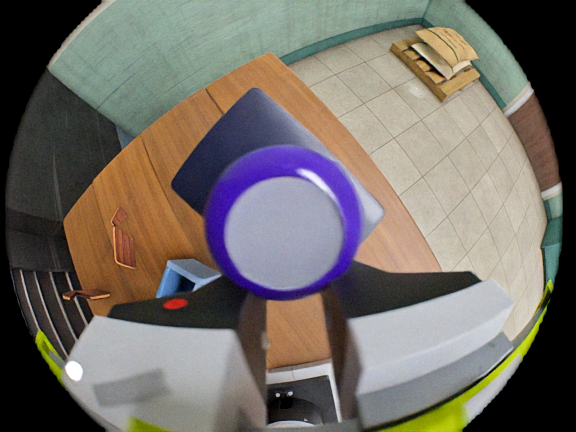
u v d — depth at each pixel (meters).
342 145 0.359
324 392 0.273
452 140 1.281
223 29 0.885
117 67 0.693
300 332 0.323
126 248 0.328
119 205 0.372
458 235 1.191
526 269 1.077
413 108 1.329
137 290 0.346
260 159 0.053
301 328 0.323
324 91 1.380
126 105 0.931
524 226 1.136
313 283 0.058
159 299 0.054
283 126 0.108
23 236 0.252
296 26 1.103
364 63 1.403
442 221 1.213
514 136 1.248
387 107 1.339
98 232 0.368
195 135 0.379
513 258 1.115
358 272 0.062
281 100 0.378
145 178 0.375
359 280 0.056
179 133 0.383
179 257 0.350
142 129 1.167
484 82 1.292
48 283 0.320
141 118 1.089
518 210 1.162
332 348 0.060
